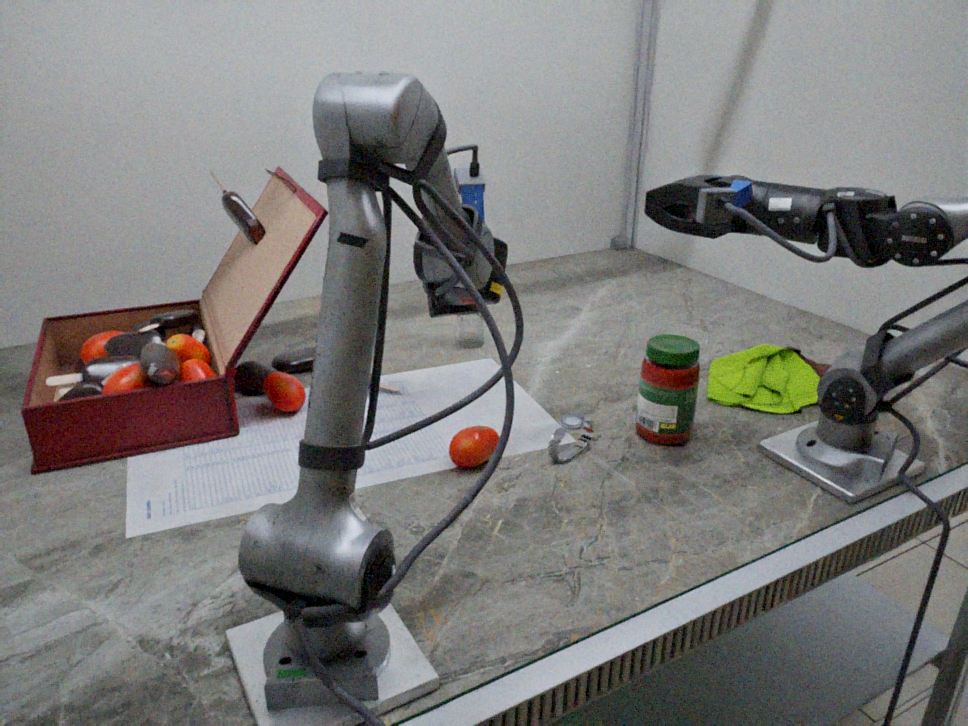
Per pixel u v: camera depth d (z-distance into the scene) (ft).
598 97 5.579
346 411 1.928
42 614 2.336
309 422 1.944
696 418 3.539
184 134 4.265
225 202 3.596
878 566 6.142
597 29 5.371
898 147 4.135
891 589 5.893
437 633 2.284
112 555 2.595
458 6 4.801
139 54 4.017
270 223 3.644
